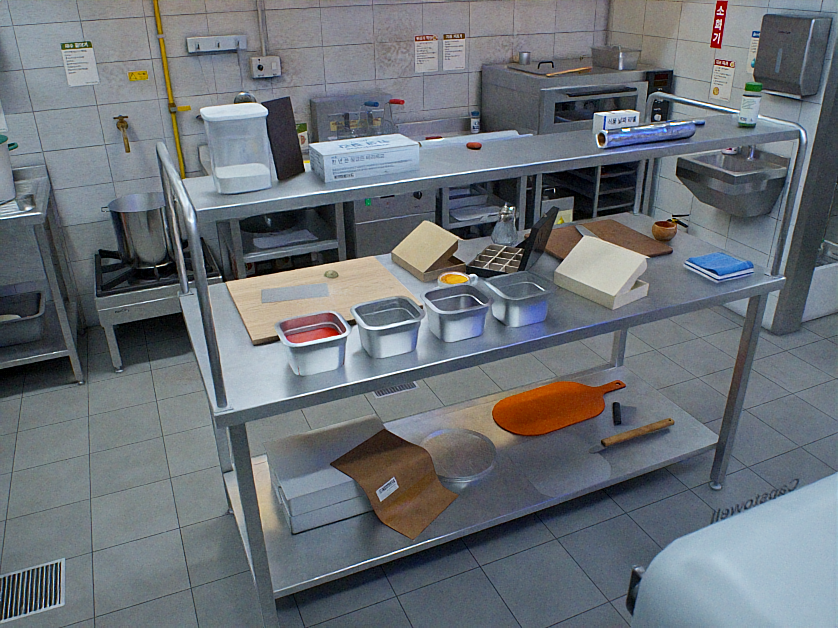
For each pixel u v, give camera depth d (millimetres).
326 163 1551
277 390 1668
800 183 3365
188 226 1402
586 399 2801
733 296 2132
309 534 2173
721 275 2167
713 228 3951
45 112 3372
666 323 3817
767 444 2846
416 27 3942
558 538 2408
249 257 3401
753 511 421
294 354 1687
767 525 402
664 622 378
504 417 2701
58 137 3442
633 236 2512
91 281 3800
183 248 3757
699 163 3485
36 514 2546
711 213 3942
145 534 2453
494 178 1661
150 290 3328
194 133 3700
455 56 4106
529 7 4165
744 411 3059
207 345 1524
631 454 2496
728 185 3339
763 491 2593
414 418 2722
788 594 354
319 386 1681
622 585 2216
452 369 1800
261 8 3575
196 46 3483
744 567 371
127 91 3484
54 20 3227
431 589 2221
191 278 3398
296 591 2005
